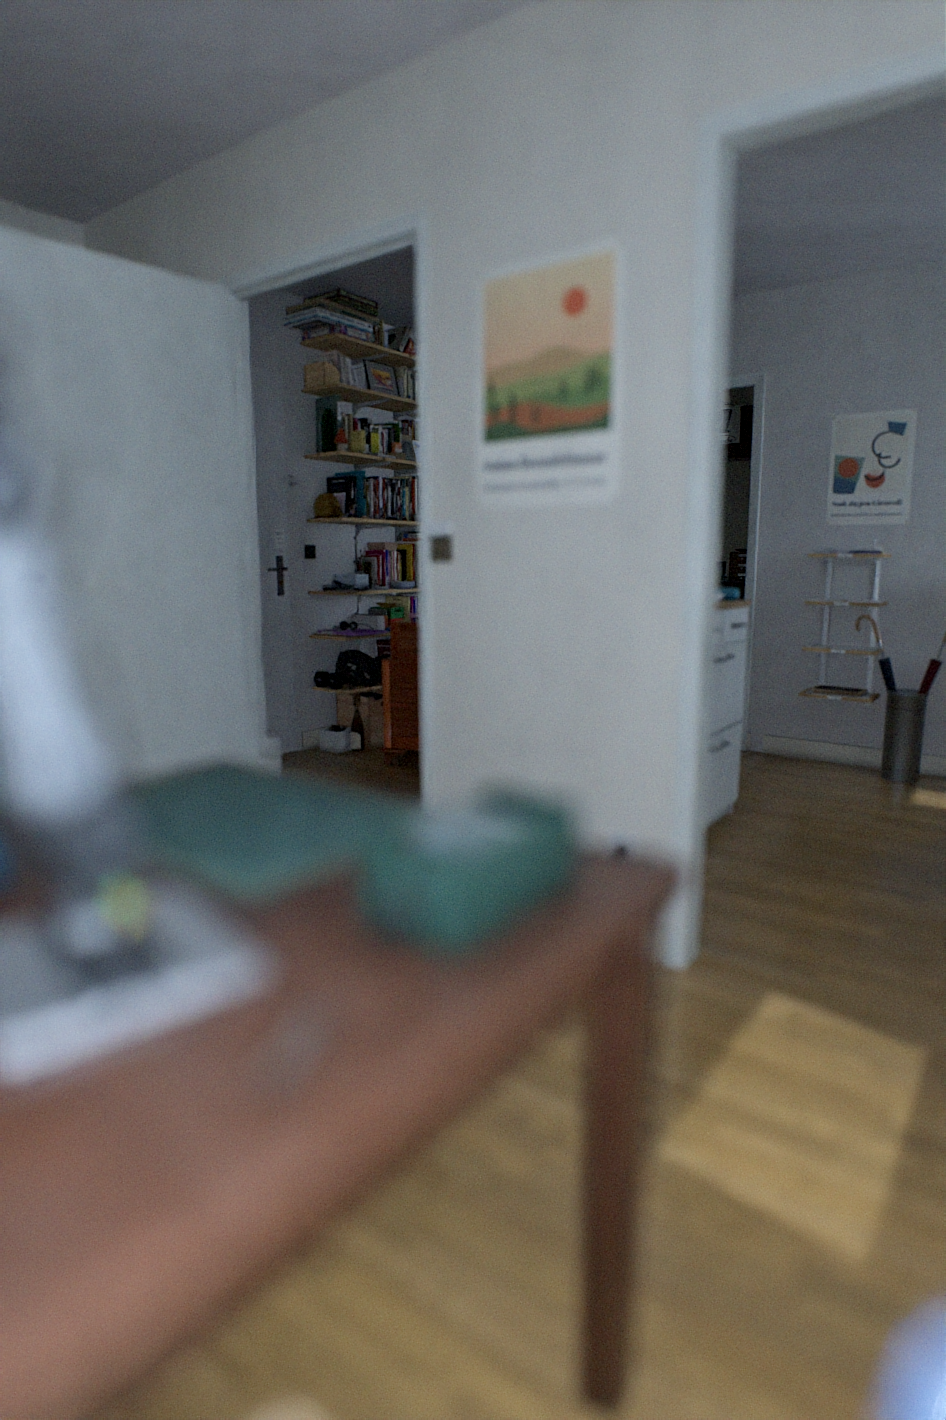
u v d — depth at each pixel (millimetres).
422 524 2426
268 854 918
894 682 3926
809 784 3878
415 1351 1071
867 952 2198
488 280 2172
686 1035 1819
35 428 2341
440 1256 1228
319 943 709
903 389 3857
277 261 2625
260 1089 509
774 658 4425
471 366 2247
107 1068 529
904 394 3858
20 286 409
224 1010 601
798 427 4174
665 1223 1289
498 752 2386
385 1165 580
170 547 2718
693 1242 1250
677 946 2117
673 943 2123
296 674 4527
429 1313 1129
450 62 2142
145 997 593
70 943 630
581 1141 1482
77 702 2534
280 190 2588
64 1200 415
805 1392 1005
